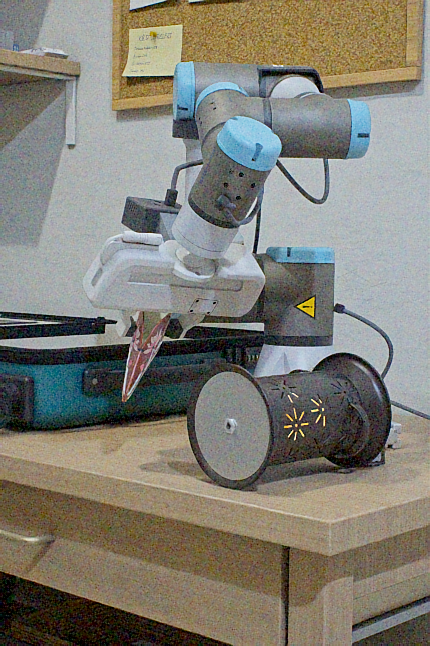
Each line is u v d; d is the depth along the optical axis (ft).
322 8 5.768
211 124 3.903
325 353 4.834
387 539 3.813
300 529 3.429
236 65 4.650
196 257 4.056
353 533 3.440
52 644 5.969
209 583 3.831
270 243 6.101
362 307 5.721
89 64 7.002
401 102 5.524
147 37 6.600
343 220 5.778
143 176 6.725
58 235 7.256
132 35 6.680
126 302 3.994
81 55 7.048
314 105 4.010
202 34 6.318
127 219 4.201
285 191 6.020
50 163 7.282
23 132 7.451
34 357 4.807
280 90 4.531
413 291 5.519
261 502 3.591
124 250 3.870
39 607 7.522
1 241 7.648
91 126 7.011
